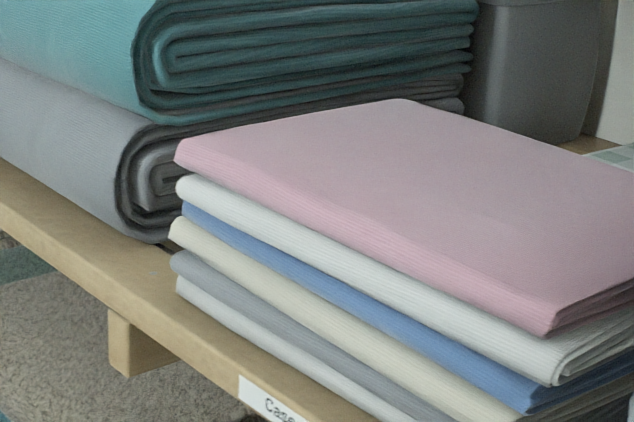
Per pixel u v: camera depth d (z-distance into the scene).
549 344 0.350
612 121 0.825
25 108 0.616
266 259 0.455
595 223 0.419
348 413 0.432
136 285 0.533
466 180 0.459
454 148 0.503
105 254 0.567
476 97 0.743
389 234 0.399
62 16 0.567
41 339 0.746
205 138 0.494
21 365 0.715
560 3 0.752
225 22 0.562
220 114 0.577
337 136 0.509
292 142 0.495
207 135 0.498
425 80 0.695
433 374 0.384
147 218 0.578
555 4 0.748
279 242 0.437
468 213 0.421
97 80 0.559
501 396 0.362
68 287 0.825
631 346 0.376
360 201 0.427
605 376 0.384
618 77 0.813
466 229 0.405
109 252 0.569
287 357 0.458
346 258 0.413
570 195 0.448
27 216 0.610
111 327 0.548
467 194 0.442
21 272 0.964
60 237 0.585
